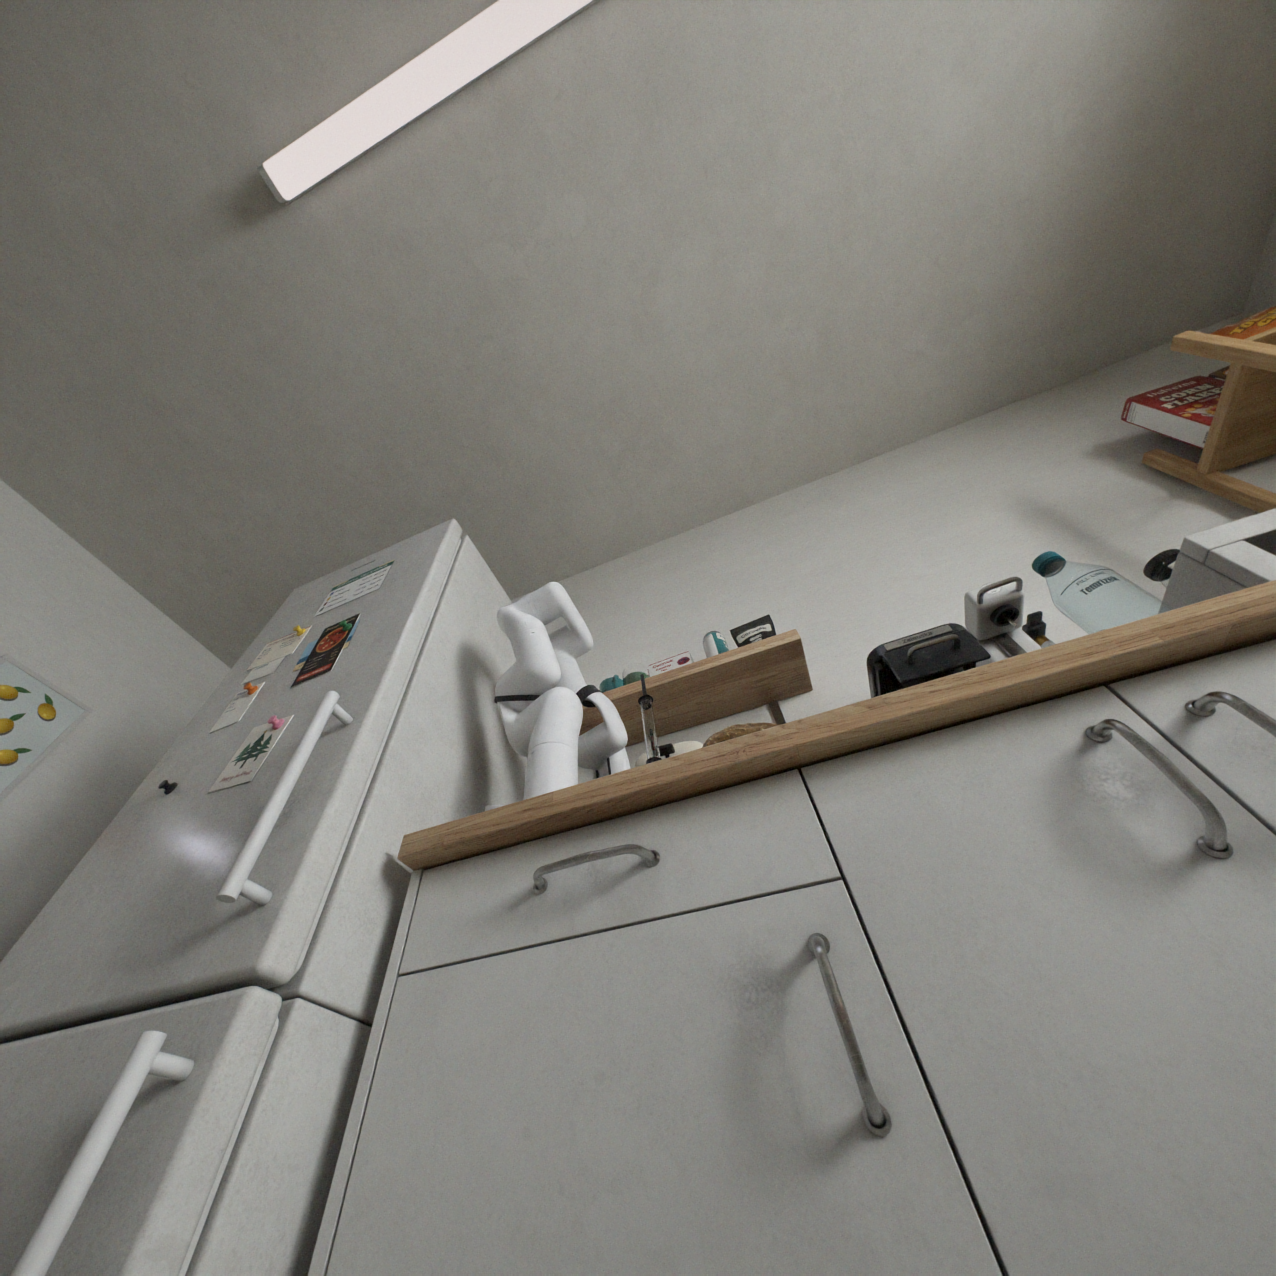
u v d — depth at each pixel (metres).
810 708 1.337
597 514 2.177
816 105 1.433
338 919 0.690
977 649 0.907
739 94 1.414
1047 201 1.582
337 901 0.698
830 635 1.488
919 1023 0.443
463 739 1.129
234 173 1.476
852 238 1.622
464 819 0.772
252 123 1.414
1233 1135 0.343
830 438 2.013
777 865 0.583
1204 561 0.807
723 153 1.487
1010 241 1.642
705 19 1.327
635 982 0.555
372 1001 0.697
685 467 2.064
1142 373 1.774
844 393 1.910
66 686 1.971
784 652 1.282
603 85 1.393
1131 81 1.426
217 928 0.651
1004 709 0.608
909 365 1.859
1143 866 0.458
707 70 1.383
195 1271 0.448
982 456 1.798
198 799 0.904
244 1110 0.528
